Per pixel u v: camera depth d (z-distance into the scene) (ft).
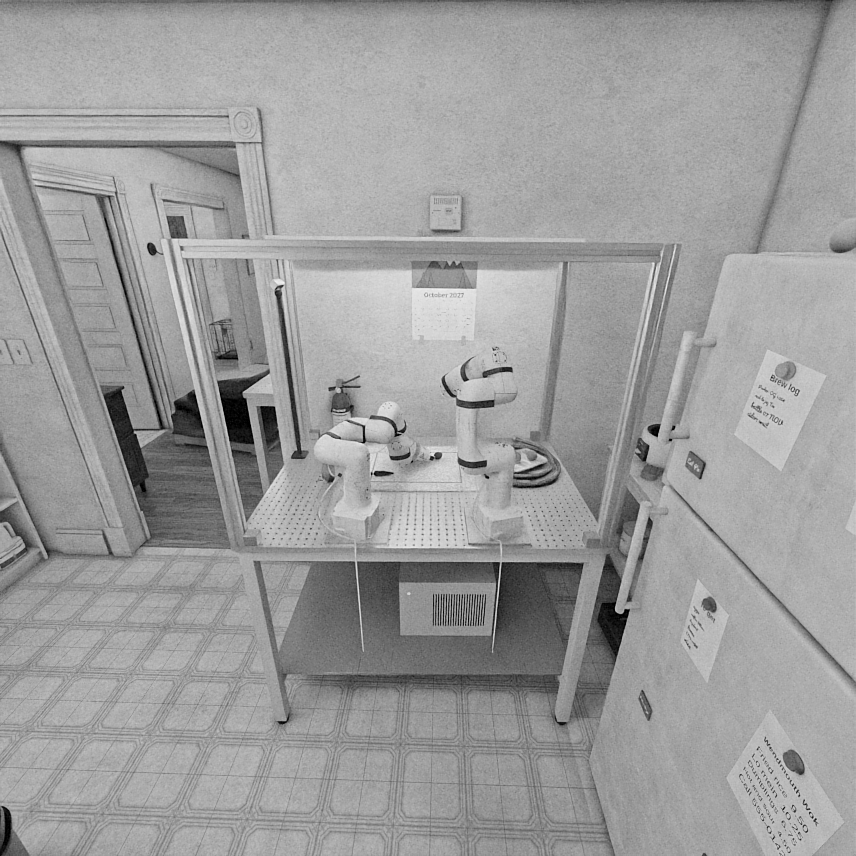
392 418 4.635
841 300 1.838
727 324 2.570
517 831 4.290
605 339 6.170
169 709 5.377
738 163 5.247
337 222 5.633
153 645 6.225
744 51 4.807
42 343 6.369
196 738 5.066
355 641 5.447
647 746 3.438
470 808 4.462
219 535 8.568
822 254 2.170
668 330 6.094
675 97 4.995
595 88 4.980
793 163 5.082
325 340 6.283
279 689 4.957
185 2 4.756
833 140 4.562
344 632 5.571
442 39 4.834
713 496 2.672
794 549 2.057
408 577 5.247
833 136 4.563
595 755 4.541
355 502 4.121
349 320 6.154
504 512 4.150
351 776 4.720
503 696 5.572
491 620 5.428
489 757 4.908
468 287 5.921
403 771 4.770
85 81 5.079
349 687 5.666
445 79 4.983
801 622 2.014
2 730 5.126
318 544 4.106
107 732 5.118
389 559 4.172
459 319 6.103
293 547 4.065
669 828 3.096
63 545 7.929
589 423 6.714
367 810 4.439
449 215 5.459
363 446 3.993
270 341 6.250
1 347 6.433
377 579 6.453
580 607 4.457
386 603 6.025
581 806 4.486
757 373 2.319
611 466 3.823
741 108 5.021
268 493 4.930
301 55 4.926
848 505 1.790
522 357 6.310
